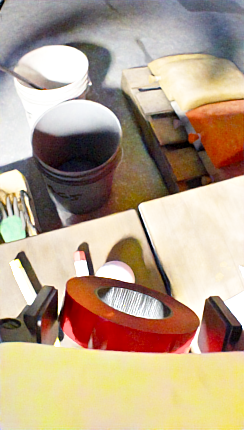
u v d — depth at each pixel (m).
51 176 0.953
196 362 0.077
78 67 1.219
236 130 1.087
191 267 0.361
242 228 0.388
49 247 0.358
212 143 1.095
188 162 1.232
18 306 0.324
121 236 0.371
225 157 1.075
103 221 0.377
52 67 1.258
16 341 0.094
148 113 1.331
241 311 0.339
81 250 0.360
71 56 1.189
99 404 0.055
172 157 1.235
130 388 0.062
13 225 1.123
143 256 0.363
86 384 0.063
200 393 0.059
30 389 0.058
